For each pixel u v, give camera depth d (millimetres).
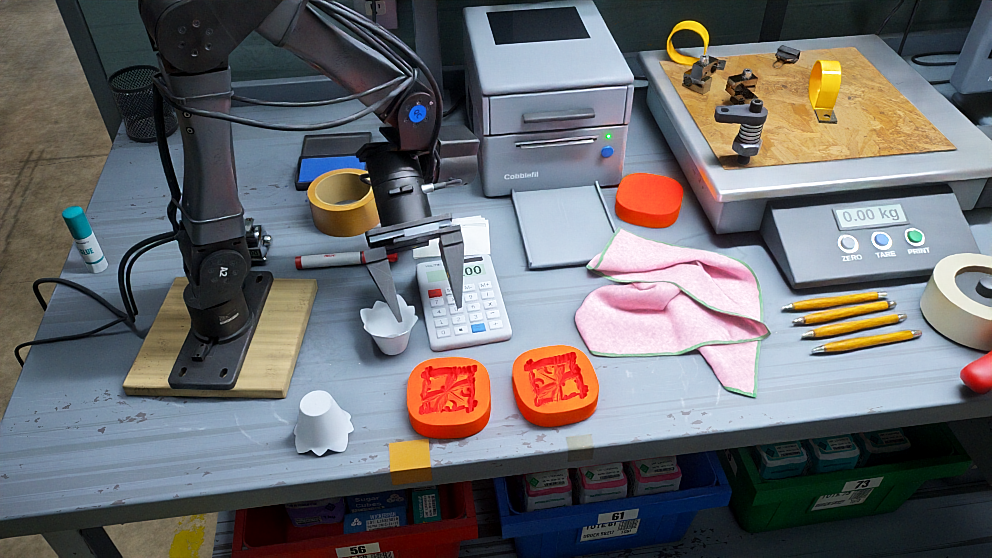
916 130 1117
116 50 1330
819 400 893
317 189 1121
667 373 924
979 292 950
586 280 1043
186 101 736
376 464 835
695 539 1527
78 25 1289
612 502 1340
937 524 1546
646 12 1415
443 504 1584
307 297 999
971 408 901
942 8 1492
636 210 1111
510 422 874
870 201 1061
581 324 966
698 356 943
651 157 1252
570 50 1124
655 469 1430
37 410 892
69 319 998
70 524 814
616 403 892
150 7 702
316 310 1006
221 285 873
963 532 1533
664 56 1291
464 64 1292
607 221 1115
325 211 1086
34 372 934
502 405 892
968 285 963
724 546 1516
